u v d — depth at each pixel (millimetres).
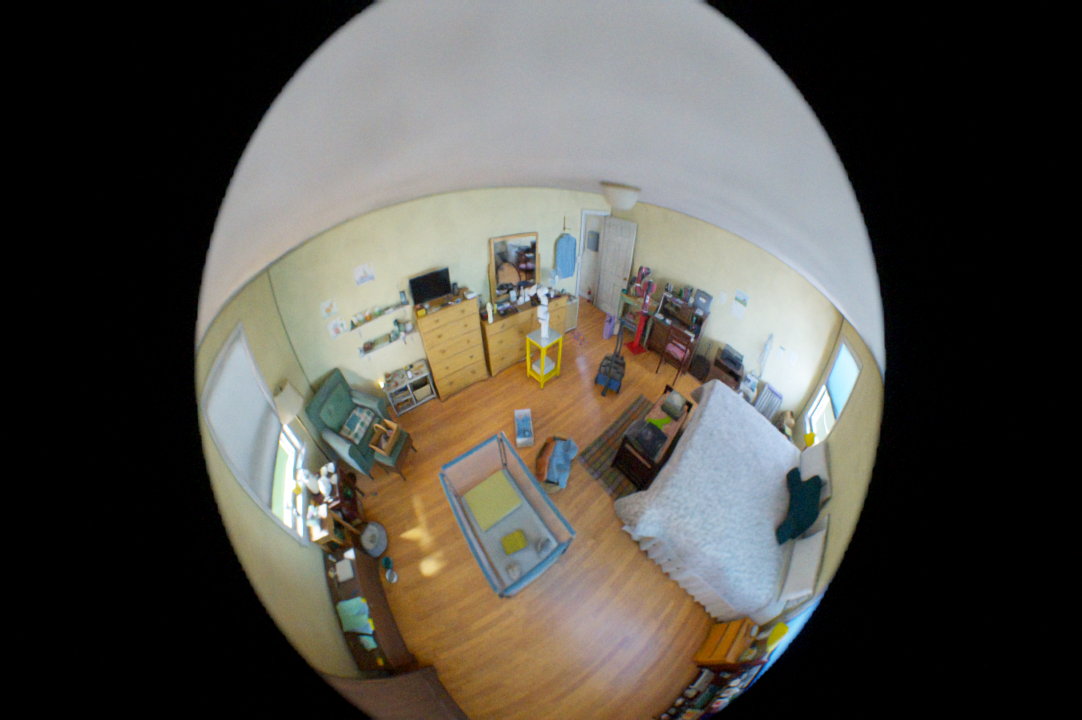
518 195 2884
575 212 3687
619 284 4586
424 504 1962
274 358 1107
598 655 955
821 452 797
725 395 2075
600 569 1577
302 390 1647
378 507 1806
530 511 1850
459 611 1232
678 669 605
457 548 1682
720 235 2576
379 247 2015
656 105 142
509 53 88
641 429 2138
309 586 475
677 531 1214
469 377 3231
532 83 144
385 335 2508
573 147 442
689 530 1138
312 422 1715
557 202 3354
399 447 2051
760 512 1005
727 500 1197
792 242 391
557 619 1250
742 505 1122
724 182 316
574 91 158
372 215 1780
